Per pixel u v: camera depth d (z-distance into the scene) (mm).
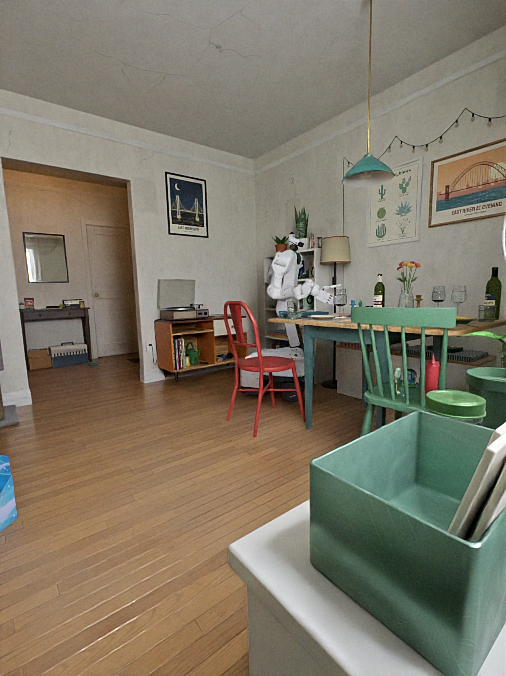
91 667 855
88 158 3114
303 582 216
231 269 4194
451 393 362
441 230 2603
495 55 2213
